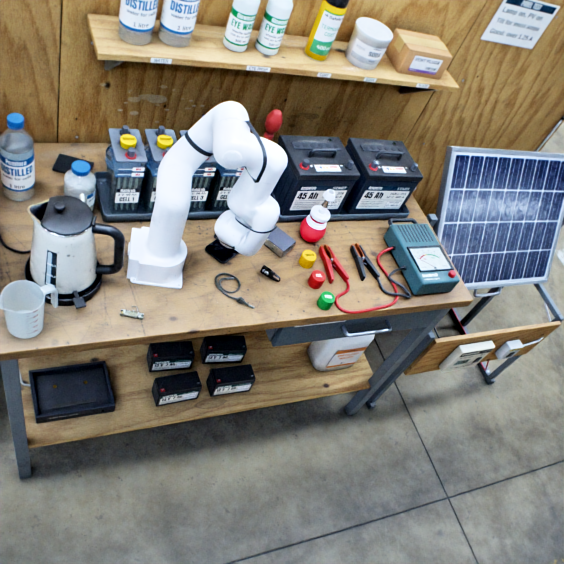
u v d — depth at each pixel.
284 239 1.695
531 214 2.295
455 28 1.772
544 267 2.459
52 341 1.322
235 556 2.071
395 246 1.823
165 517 2.067
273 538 2.151
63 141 1.667
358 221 1.889
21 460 1.847
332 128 1.981
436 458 2.576
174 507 2.096
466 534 2.417
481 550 2.398
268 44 1.484
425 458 2.557
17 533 1.879
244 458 2.287
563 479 2.745
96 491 2.037
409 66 1.675
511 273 2.381
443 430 2.672
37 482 1.988
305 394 2.236
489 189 2.143
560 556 2.505
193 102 1.705
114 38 1.346
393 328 1.894
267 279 1.630
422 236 1.846
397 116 2.030
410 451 2.552
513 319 3.250
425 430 2.639
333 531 2.240
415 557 2.288
